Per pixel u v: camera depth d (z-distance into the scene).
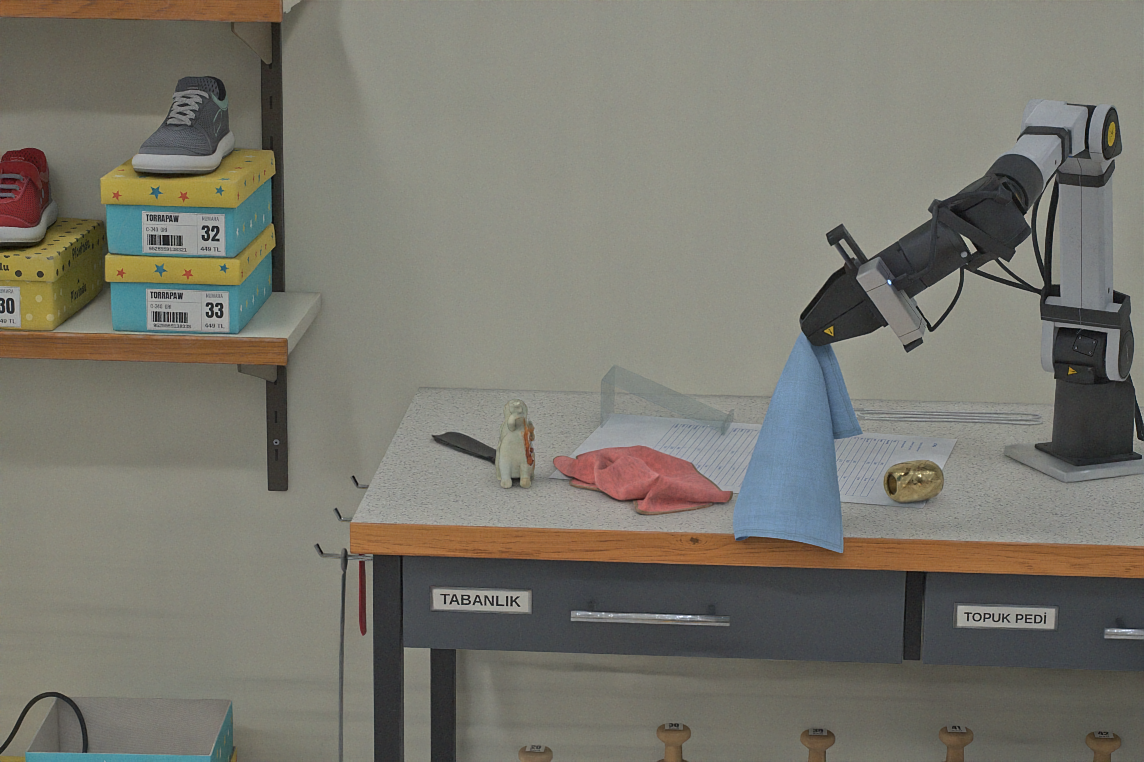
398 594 3.087
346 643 3.711
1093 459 3.256
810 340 2.953
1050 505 3.130
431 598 3.086
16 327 3.370
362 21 3.514
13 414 3.669
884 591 3.049
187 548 3.695
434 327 3.601
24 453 3.680
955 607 3.046
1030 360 3.556
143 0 3.255
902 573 3.042
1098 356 3.230
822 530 2.965
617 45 3.499
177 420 3.655
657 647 3.082
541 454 3.313
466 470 3.244
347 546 3.679
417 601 3.089
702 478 3.208
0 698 3.764
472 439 3.351
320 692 3.729
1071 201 3.178
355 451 3.647
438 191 3.559
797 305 3.560
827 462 2.970
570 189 3.546
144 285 3.350
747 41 3.486
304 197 3.573
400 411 3.630
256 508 3.675
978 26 3.462
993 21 3.459
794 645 3.070
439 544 3.038
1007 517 3.084
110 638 3.733
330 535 3.677
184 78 3.427
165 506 3.684
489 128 3.535
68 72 3.556
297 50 3.529
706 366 3.588
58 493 3.690
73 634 3.735
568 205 3.551
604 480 3.136
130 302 3.357
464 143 3.542
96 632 3.732
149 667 3.738
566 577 3.071
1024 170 2.941
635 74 3.506
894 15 3.466
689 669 3.685
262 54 3.455
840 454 3.321
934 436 3.407
